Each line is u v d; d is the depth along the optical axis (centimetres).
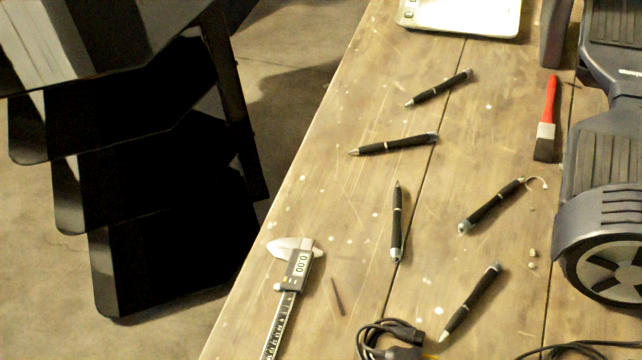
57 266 181.3
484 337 80.9
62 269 180.7
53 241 186.5
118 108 146.3
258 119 218.8
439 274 86.6
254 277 85.9
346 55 114.9
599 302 82.8
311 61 238.1
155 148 171.6
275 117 219.5
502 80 111.3
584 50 99.1
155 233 183.8
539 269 87.3
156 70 154.6
